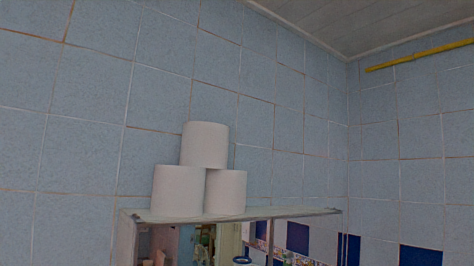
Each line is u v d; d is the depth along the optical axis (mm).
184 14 649
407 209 826
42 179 434
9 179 400
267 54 821
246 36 773
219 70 700
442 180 747
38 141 436
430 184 777
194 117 639
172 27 625
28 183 419
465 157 700
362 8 761
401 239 824
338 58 1081
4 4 404
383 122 947
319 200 909
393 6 727
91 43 508
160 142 580
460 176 704
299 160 863
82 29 498
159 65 596
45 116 447
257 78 783
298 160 860
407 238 808
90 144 492
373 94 996
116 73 535
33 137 431
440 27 781
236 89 729
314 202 891
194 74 651
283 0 761
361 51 1025
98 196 492
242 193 562
